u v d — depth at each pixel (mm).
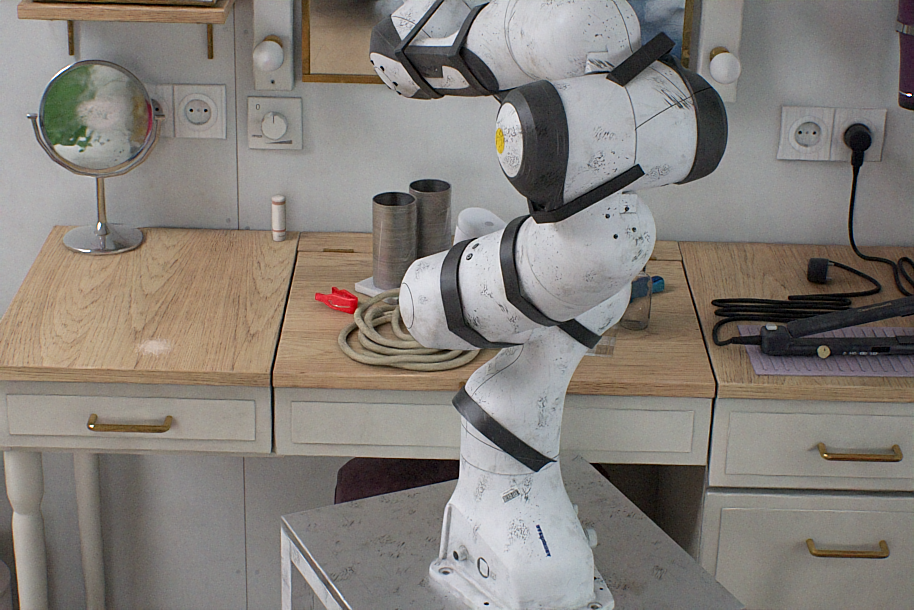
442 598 2060
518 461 2026
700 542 2471
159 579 3037
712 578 2112
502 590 2027
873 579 2467
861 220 2782
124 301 2524
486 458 2032
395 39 1996
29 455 2429
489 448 2026
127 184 2764
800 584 2470
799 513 2427
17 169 2755
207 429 2381
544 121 1653
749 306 2552
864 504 2424
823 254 2746
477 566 2061
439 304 1927
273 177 2758
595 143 1664
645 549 2166
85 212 2782
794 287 2629
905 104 2614
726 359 2405
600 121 1664
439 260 1947
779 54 2680
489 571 2041
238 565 3026
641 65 1707
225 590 3045
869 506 2425
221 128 2719
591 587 2043
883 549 2424
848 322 2391
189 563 3024
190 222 2787
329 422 2376
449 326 1921
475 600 2041
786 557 2453
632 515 2238
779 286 2631
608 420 2374
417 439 2386
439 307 1927
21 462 2429
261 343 2413
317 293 2526
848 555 2412
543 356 1997
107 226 2706
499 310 1897
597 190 1690
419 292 1938
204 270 2631
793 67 2688
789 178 2756
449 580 2077
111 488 2969
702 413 2372
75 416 2374
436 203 2554
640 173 1687
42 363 2342
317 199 2772
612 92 1678
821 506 2425
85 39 2676
